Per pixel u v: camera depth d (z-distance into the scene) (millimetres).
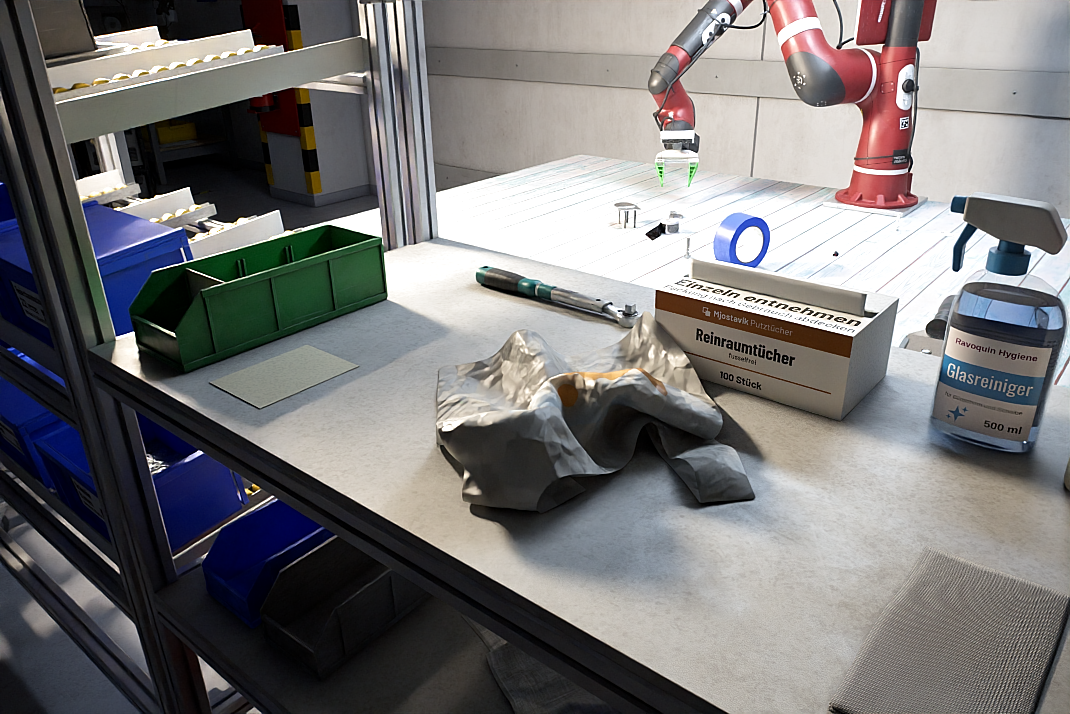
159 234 1204
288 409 841
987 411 726
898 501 671
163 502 1300
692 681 504
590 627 548
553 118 4351
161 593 1152
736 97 3651
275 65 1210
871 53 2077
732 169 3779
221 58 1419
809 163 3535
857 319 794
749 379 846
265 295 980
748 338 830
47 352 1210
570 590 582
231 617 1105
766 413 812
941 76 3079
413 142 1315
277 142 5304
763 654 523
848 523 646
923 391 847
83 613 1622
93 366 996
